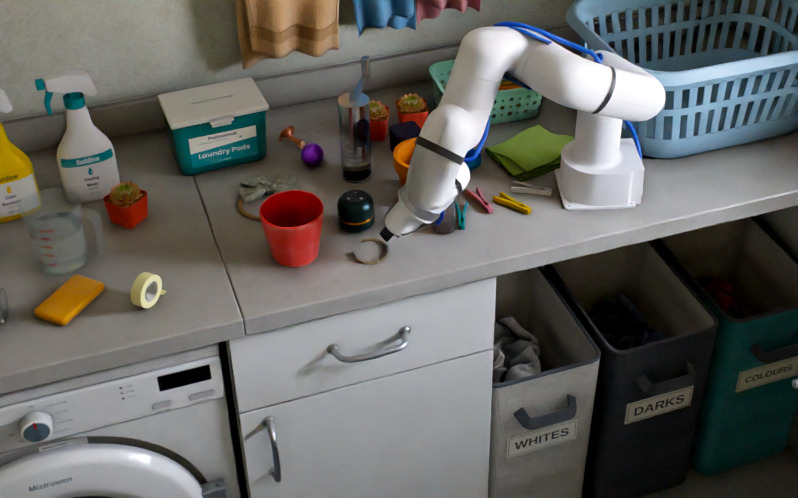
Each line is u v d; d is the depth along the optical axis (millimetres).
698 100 2373
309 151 2144
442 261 1934
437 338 2010
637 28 2566
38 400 1784
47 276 1893
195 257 1938
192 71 2248
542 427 2382
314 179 2132
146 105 2235
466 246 1968
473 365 2081
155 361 1826
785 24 2374
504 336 2597
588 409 2406
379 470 2146
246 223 2018
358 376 1991
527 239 1986
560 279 2532
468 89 1763
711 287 2635
